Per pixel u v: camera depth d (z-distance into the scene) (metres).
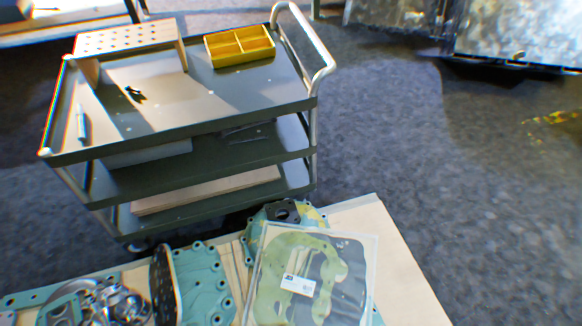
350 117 1.656
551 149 1.478
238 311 0.935
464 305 1.068
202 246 1.000
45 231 1.296
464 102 1.700
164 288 0.893
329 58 0.902
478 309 1.058
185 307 0.892
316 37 0.975
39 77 1.972
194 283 0.928
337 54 2.023
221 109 0.917
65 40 2.243
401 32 1.963
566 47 1.386
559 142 1.503
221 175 1.014
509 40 1.431
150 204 1.148
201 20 2.360
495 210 1.288
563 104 1.665
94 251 1.234
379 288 0.963
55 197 1.400
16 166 1.521
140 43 0.953
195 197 1.165
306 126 1.127
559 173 1.391
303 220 1.031
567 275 1.118
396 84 1.814
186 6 2.510
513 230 1.231
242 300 0.961
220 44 1.131
